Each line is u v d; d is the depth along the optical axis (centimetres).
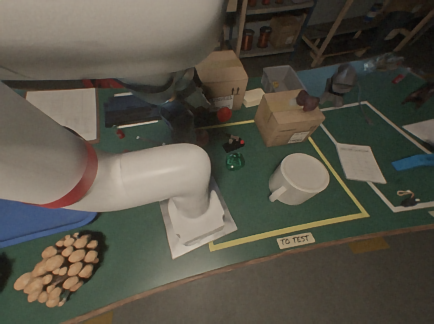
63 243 35.7
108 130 60.8
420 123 67.4
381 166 57.1
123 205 20.8
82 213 45.3
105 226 43.9
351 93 77.0
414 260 113.6
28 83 184.7
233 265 40.3
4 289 38.0
